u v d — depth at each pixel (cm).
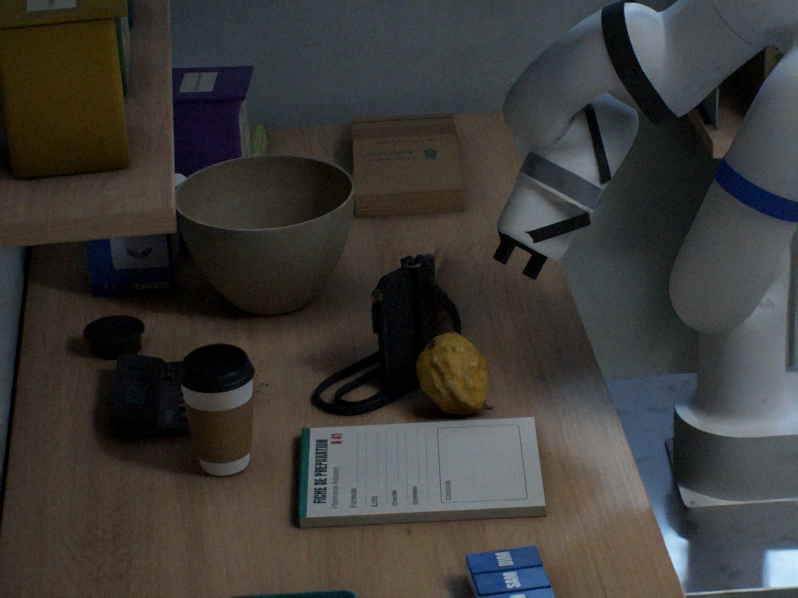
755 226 183.3
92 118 169.7
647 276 284.1
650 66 190.2
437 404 205.0
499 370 210.1
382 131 255.7
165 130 178.9
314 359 213.8
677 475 209.6
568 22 267.1
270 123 269.1
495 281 226.7
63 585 181.7
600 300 285.0
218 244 214.4
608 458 195.2
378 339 205.3
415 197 241.0
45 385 211.8
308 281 218.5
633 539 183.7
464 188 247.3
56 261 235.8
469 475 191.7
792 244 274.3
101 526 189.3
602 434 198.8
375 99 269.0
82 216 165.2
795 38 185.6
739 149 181.6
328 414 204.3
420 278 206.0
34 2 168.7
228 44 263.9
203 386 190.1
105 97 169.1
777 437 202.4
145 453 199.7
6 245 165.6
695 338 289.1
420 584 179.4
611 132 198.0
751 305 188.8
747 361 201.1
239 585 180.5
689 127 274.6
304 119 269.3
